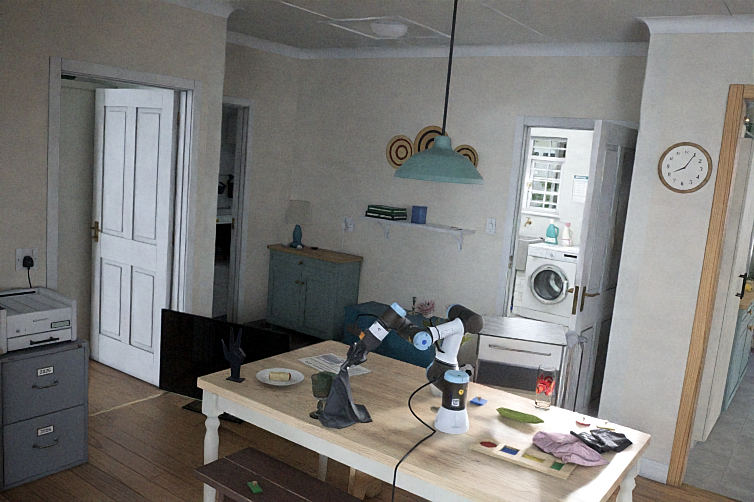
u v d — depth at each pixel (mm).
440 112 5202
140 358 4585
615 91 4408
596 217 3829
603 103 4461
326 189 5937
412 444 2229
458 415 2349
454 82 5110
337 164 5843
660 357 3697
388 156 5475
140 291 4533
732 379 4757
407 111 5379
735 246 3967
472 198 5095
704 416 4134
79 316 4867
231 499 2541
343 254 5771
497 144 4940
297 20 4551
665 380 3689
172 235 4347
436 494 2084
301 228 6147
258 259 5982
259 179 5837
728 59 3384
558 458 2182
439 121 5213
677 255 3606
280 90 5874
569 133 7658
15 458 3068
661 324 3681
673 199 3597
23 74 3276
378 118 5551
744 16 3278
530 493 1957
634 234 3733
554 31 4159
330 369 2901
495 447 2230
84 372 3307
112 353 4766
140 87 4669
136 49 3776
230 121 9835
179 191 4267
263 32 5164
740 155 3911
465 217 5142
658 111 3608
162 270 4374
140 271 4528
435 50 5162
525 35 4378
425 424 2330
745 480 3824
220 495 2516
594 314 4050
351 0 3801
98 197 4711
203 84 4206
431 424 2411
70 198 4667
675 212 3596
